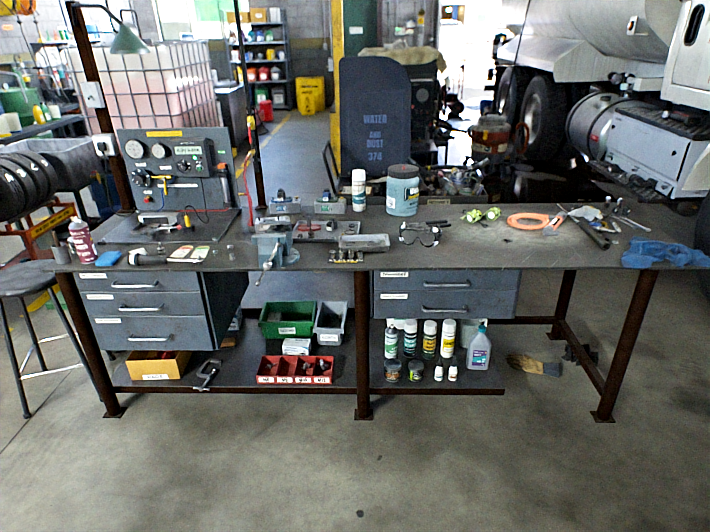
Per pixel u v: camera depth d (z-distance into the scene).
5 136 4.939
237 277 2.321
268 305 2.601
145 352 2.370
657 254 1.754
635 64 4.839
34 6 6.097
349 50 9.867
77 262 1.864
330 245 1.949
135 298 1.893
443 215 2.218
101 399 2.289
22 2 5.951
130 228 2.138
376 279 1.810
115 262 1.856
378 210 2.298
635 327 1.855
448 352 2.292
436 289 1.822
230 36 9.334
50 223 3.374
